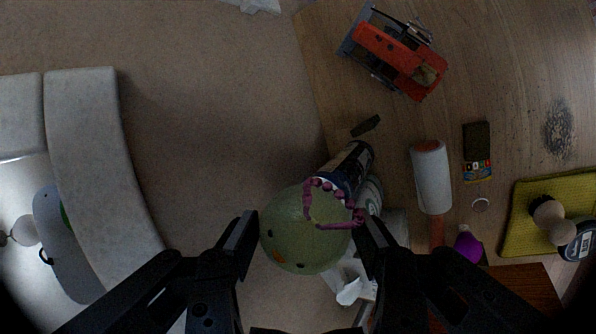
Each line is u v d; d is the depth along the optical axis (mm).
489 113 160
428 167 183
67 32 72
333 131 324
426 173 185
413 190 240
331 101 317
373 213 212
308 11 315
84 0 81
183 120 149
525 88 122
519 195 124
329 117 325
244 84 217
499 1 124
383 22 236
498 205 150
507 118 143
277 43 289
